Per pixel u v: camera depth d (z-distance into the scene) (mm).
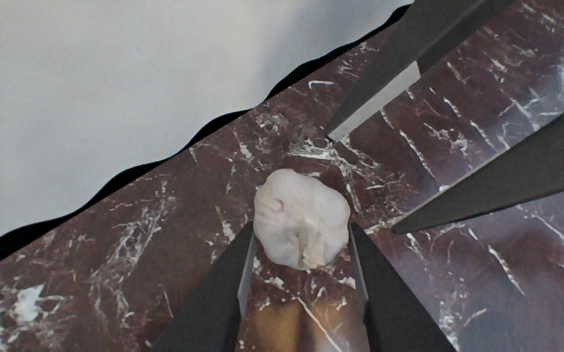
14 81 213
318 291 300
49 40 207
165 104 302
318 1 368
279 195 165
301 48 417
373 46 472
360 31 466
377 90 162
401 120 406
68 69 228
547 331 293
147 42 246
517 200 122
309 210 158
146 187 342
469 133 401
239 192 345
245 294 153
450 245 328
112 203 331
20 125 232
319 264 135
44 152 259
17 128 231
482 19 152
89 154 301
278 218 161
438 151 385
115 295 289
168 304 287
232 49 314
